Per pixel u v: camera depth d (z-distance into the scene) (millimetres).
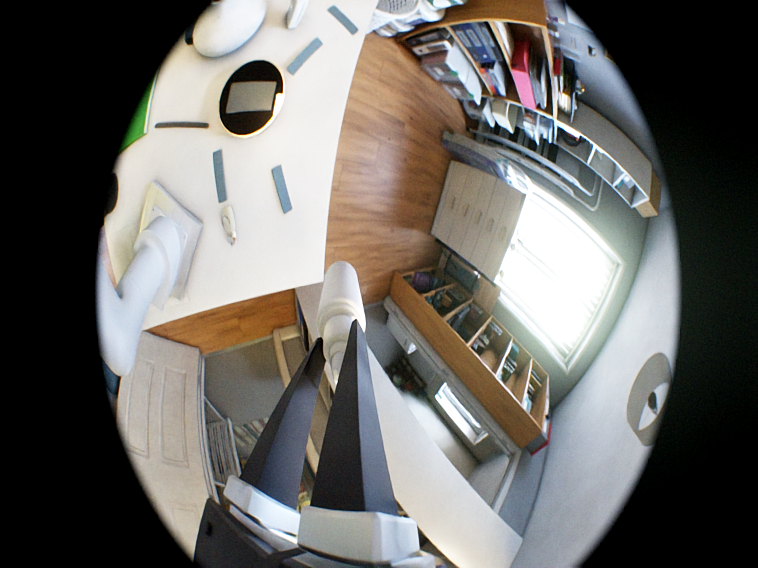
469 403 1305
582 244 968
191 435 349
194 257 219
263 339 1221
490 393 1183
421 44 592
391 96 910
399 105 984
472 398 1300
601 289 851
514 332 1710
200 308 269
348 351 86
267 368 1376
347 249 1406
